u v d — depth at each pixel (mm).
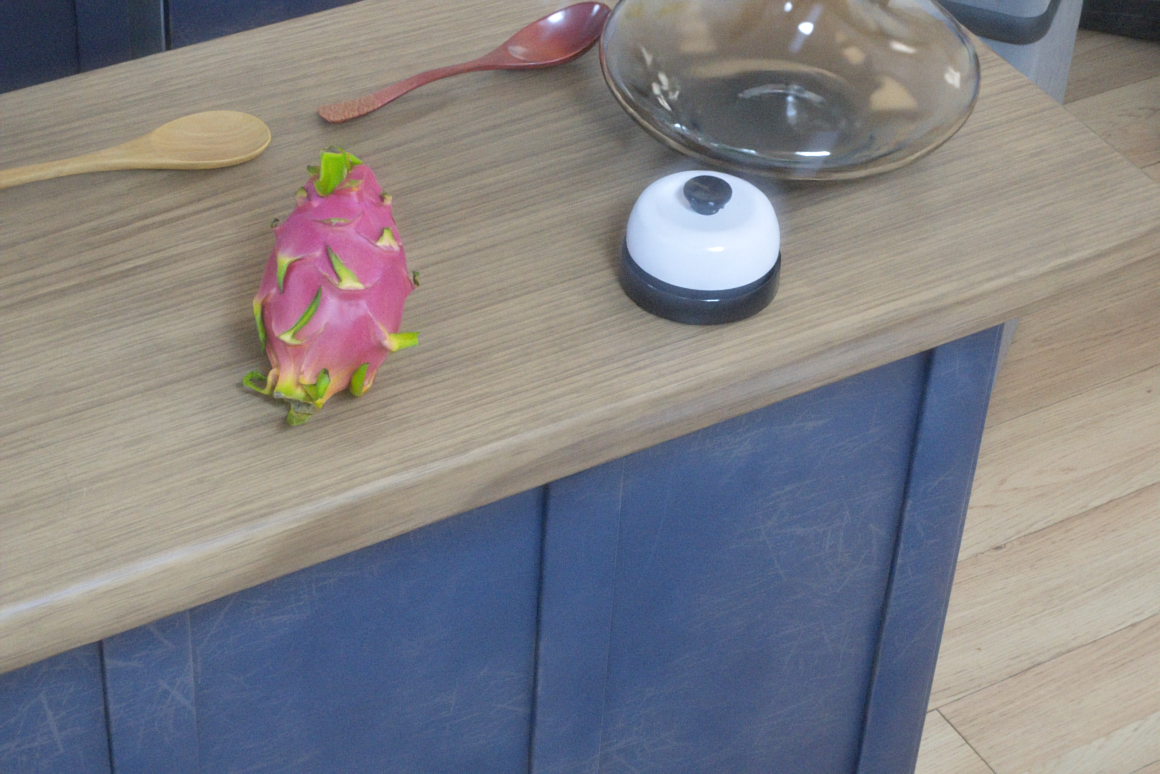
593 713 1636
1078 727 2594
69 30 2866
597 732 1651
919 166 1484
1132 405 2984
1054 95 2743
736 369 1342
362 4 1585
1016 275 1418
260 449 1270
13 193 1419
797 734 1784
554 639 1571
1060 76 2753
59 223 1401
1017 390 2994
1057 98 2786
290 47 1544
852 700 1795
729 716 1728
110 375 1307
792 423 1577
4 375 1302
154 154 1431
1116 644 2686
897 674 1794
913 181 1472
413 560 1471
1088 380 3015
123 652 1384
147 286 1363
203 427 1280
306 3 3109
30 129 1466
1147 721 2605
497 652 1560
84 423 1278
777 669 1725
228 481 1251
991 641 2680
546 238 1413
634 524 1555
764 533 1628
